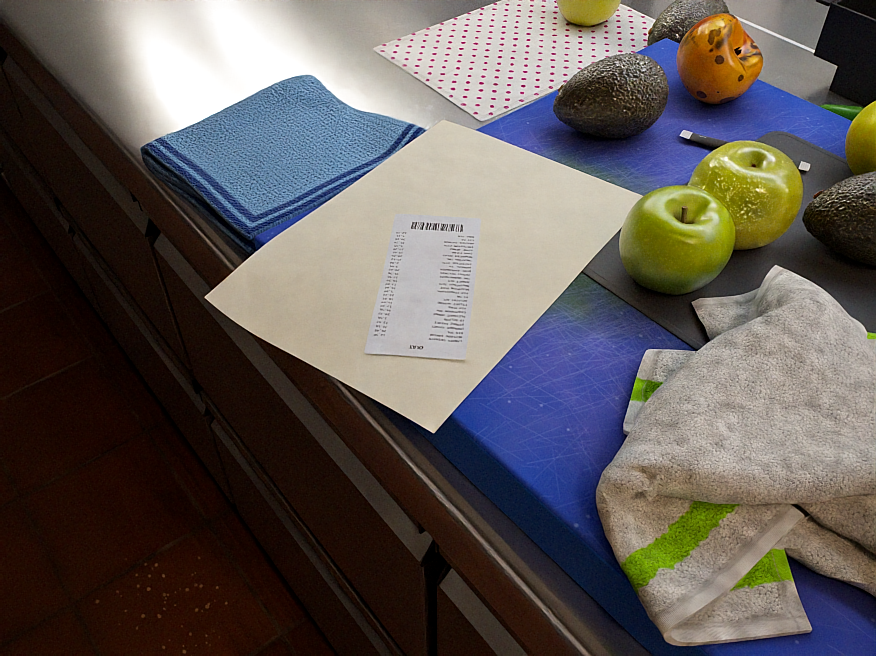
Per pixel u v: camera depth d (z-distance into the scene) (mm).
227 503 1508
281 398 812
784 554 444
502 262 633
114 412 1658
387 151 783
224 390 1019
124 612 1365
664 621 417
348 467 748
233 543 1451
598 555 464
